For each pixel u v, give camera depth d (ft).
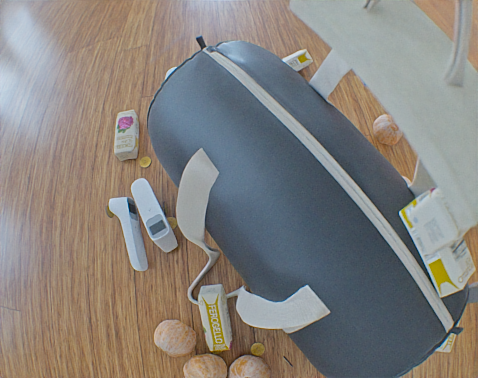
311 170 0.869
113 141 1.881
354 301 0.764
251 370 1.141
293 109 0.965
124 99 2.028
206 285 1.502
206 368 1.137
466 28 0.282
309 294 0.832
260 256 0.946
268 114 0.952
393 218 0.803
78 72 2.209
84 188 1.748
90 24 2.543
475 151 0.374
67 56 2.335
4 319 1.356
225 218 1.019
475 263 1.430
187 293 1.486
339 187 0.839
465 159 0.370
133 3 2.641
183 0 2.578
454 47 0.328
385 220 0.801
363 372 0.741
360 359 0.746
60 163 1.833
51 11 2.882
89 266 1.544
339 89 2.007
